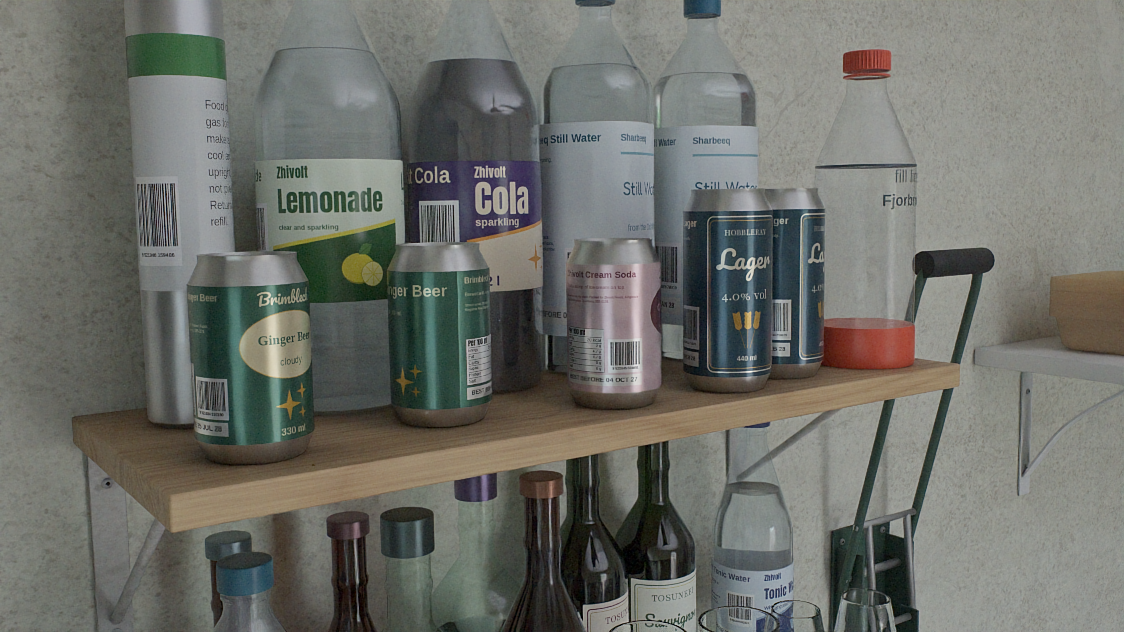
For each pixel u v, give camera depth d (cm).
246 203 79.0
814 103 113.3
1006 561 141.7
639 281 71.2
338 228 70.0
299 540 83.5
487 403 68.9
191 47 66.0
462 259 66.5
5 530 71.4
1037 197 139.0
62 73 71.1
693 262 77.6
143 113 66.1
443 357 66.2
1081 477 151.0
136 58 65.9
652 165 87.3
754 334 77.0
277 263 58.2
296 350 58.9
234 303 56.8
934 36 124.1
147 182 66.5
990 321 135.1
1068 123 141.9
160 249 66.8
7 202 69.9
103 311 73.8
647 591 93.2
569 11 94.3
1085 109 144.0
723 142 90.0
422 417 67.0
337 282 70.3
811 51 112.4
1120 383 118.4
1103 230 149.2
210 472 57.0
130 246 74.5
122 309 74.5
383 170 71.6
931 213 126.4
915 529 123.0
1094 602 156.0
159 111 65.8
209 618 79.9
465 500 83.5
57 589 73.5
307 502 56.8
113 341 74.4
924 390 87.2
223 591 61.7
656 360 72.9
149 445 63.7
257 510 55.3
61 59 71.0
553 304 86.2
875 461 113.7
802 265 81.9
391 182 72.5
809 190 82.3
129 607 75.9
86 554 74.5
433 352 66.1
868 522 117.4
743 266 76.2
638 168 84.5
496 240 77.0
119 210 73.9
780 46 109.7
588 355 71.9
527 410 72.6
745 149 91.2
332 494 57.6
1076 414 148.9
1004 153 134.0
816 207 82.2
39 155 70.7
